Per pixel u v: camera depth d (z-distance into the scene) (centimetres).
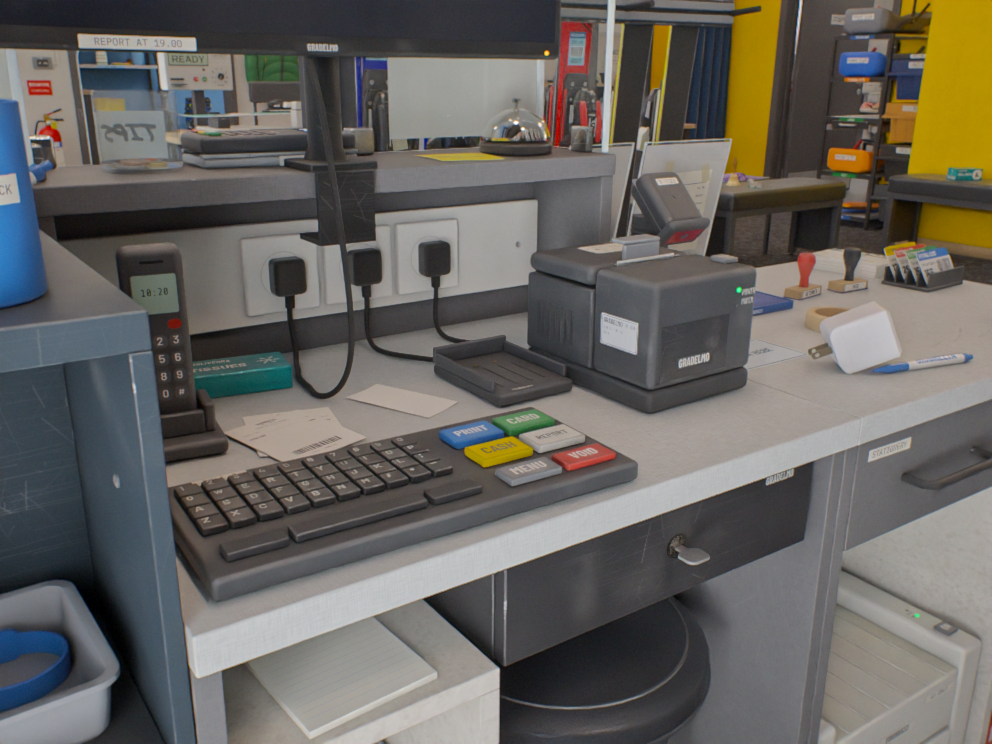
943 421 97.8
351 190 89.0
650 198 110.5
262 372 91.5
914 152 615.9
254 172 86.3
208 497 65.6
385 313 111.2
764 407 89.1
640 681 88.0
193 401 77.5
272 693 66.4
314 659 69.7
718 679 106.3
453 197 112.5
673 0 186.2
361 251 102.7
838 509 90.7
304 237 91.6
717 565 83.5
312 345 106.8
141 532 52.9
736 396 92.0
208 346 99.8
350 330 86.1
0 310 47.1
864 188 935.2
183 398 76.9
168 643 53.1
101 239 89.7
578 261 91.6
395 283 109.6
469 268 115.1
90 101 773.5
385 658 69.9
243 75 717.8
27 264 48.1
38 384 64.7
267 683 67.0
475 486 66.1
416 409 87.6
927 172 610.9
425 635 73.8
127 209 78.5
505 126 103.8
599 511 69.3
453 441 74.1
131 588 58.5
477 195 114.4
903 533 130.6
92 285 52.6
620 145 199.2
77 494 68.2
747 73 852.1
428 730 78.2
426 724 78.3
